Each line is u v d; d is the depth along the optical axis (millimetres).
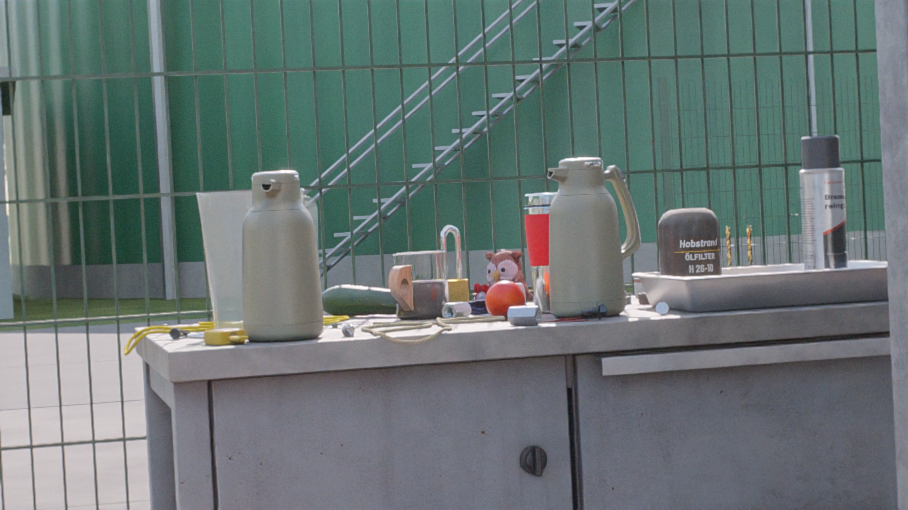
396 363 2393
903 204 1664
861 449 2589
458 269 2950
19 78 2997
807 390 2569
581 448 2491
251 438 2384
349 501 2415
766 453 2555
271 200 2404
